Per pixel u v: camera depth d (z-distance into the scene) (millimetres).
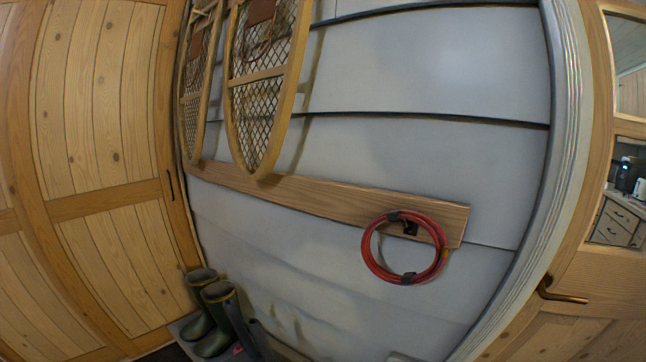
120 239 670
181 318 889
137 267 727
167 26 633
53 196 438
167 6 588
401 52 310
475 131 288
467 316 325
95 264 568
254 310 874
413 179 352
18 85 250
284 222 560
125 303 654
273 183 499
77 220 519
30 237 355
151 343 714
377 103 348
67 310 425
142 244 753
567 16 129
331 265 494
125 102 619
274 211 576
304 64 418
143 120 700
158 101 726
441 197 329
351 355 557
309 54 408
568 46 145
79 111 479
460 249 334
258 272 708
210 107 645
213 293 769
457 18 247
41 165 393
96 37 429
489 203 287
